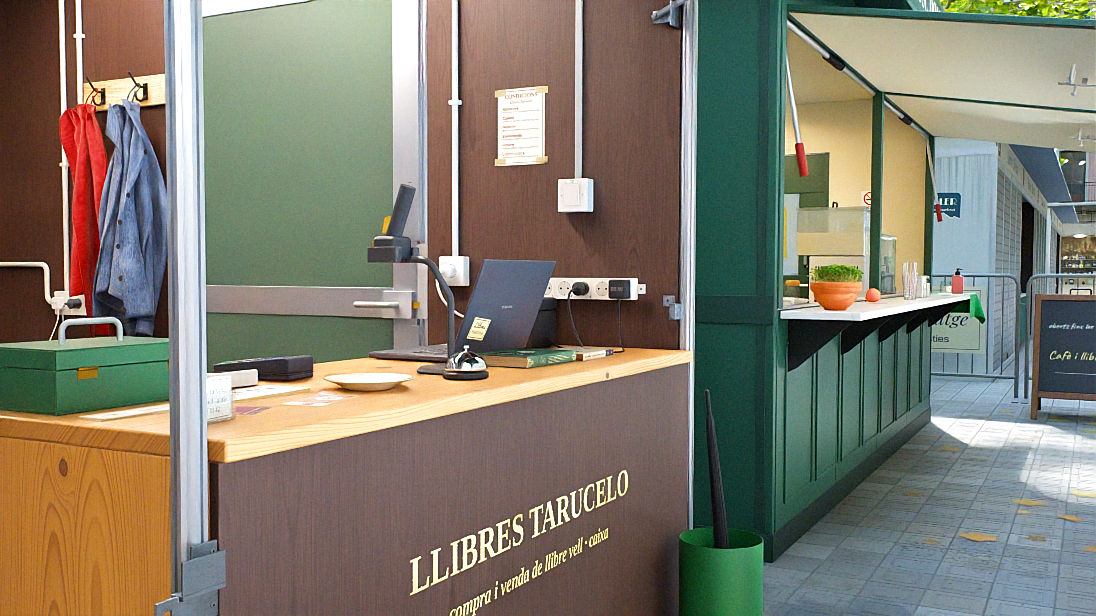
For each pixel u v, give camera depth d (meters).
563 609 2.001
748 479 3.963
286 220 3.232
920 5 4.851
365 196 3.080
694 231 2.606
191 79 1.148
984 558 4.013
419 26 2.954
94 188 3.493
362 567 1.442
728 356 3.983
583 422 2.061
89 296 3.547
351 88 3.090
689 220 2.592
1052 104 5.210
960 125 6.648
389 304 2.968
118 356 1.475
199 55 1.158
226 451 1.195
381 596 1.482
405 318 2.992
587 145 2.716
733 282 3.963
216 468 1.201
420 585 1.568
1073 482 5.484
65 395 1.401
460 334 2.180
